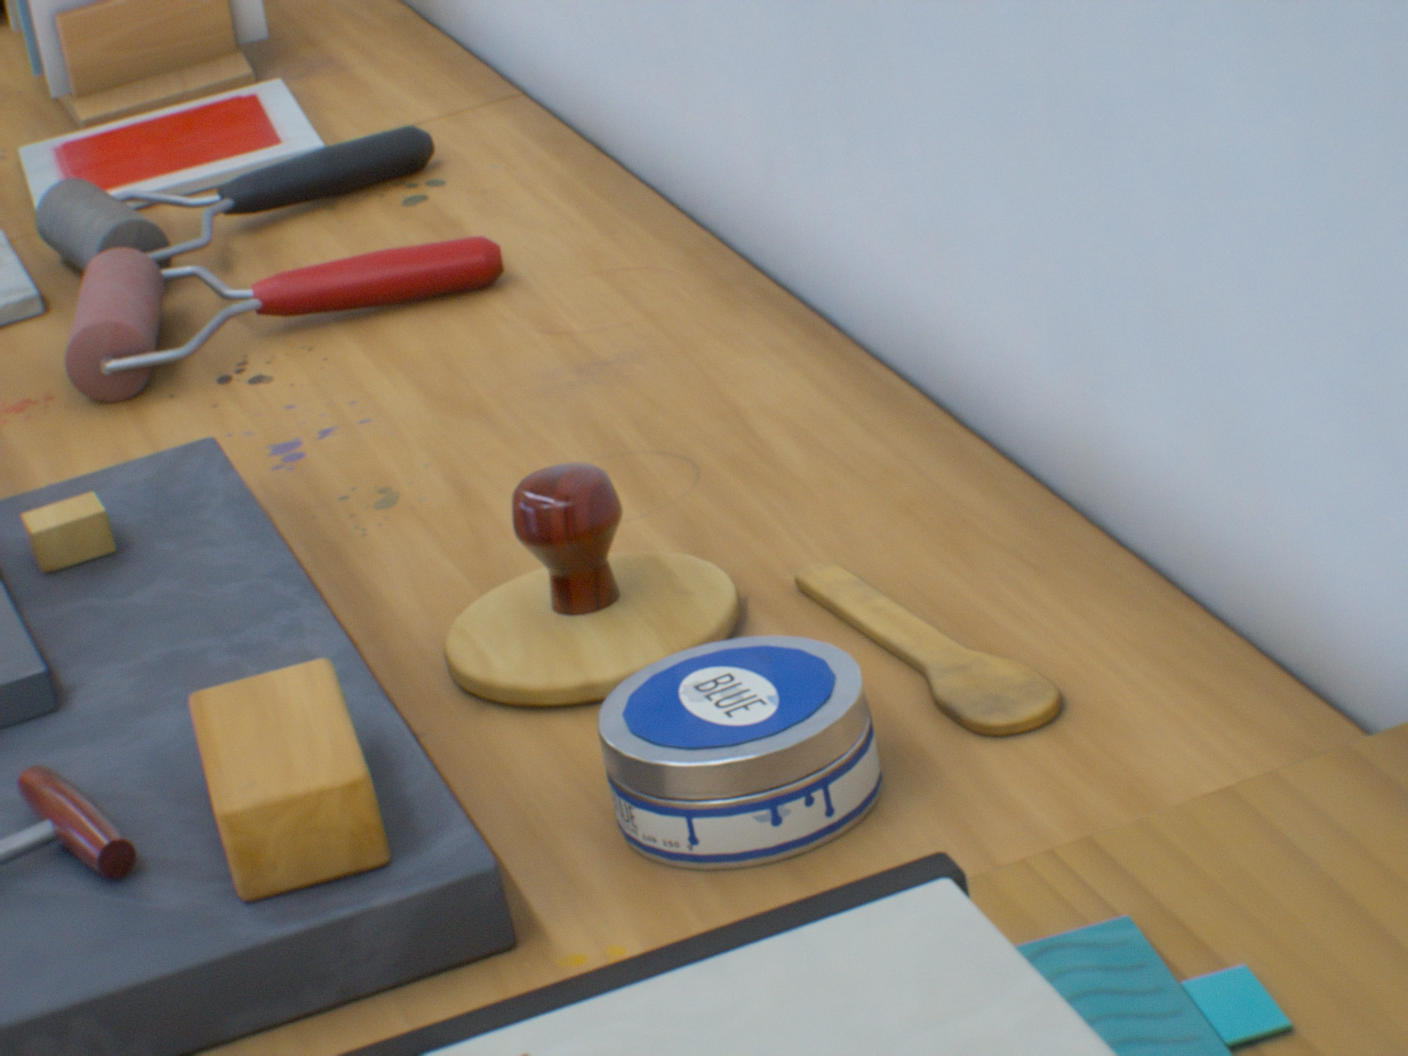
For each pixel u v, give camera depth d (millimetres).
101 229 1575
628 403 1347
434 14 1951
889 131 1259
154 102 1872
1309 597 1021
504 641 1131
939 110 1201
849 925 653
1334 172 918
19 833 1006
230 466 1281
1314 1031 827
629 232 1539
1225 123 976
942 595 1137
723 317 1417
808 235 1394
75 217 1606
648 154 1594
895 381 1318
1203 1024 834
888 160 1270
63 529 1213
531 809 1052
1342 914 874
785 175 1399
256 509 1236
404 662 1166
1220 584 1086
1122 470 1138
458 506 1283
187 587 1182
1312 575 1014
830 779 993
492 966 968
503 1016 647
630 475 1280
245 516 1232
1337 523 986
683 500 1250
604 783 1059
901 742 1048
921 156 1234
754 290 1440
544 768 1075
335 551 1265
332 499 1312
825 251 1379
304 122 1772
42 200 1649
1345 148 907
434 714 1125
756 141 1423
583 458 1304
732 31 1408
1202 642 1072
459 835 980
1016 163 1145
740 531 1215
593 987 651
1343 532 984
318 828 960
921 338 1297
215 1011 948
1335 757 949
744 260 1479
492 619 1147
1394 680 980
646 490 1264
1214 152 989
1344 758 948
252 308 1491
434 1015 949
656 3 1504
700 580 1151
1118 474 1143
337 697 1005
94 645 1151
